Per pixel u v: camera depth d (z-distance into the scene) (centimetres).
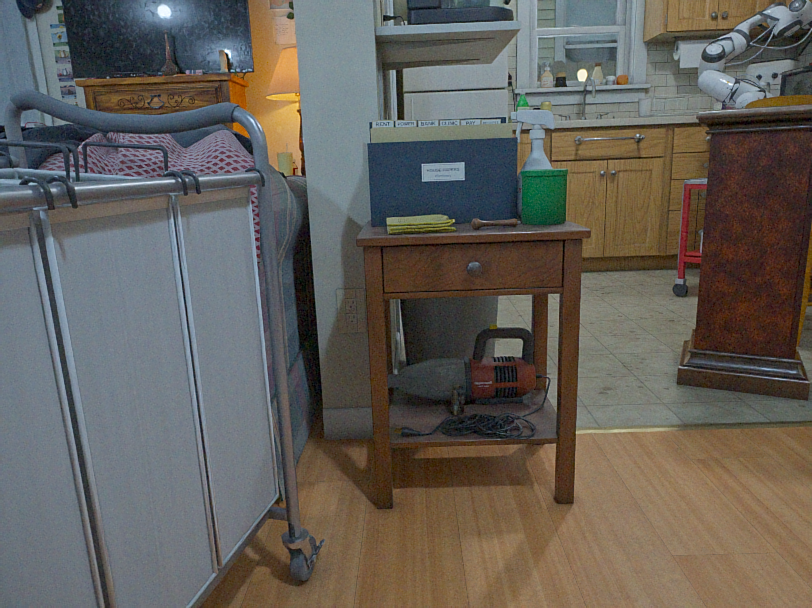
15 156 96.8
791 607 96.0
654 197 353.1
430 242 112.6
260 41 393.5
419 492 133.3
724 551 109.9
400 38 144.0
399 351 216.2
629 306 285.9
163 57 371.4
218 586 105.9
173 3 364.5
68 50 396.0
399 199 128.5
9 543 49.1
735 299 179.4
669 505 124.8
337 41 138.0
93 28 366.2
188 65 373.0
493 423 124.6
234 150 113.8
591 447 150.6
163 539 69.2
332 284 151.4
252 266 89.2
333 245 149.1
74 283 55.7
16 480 49.7
